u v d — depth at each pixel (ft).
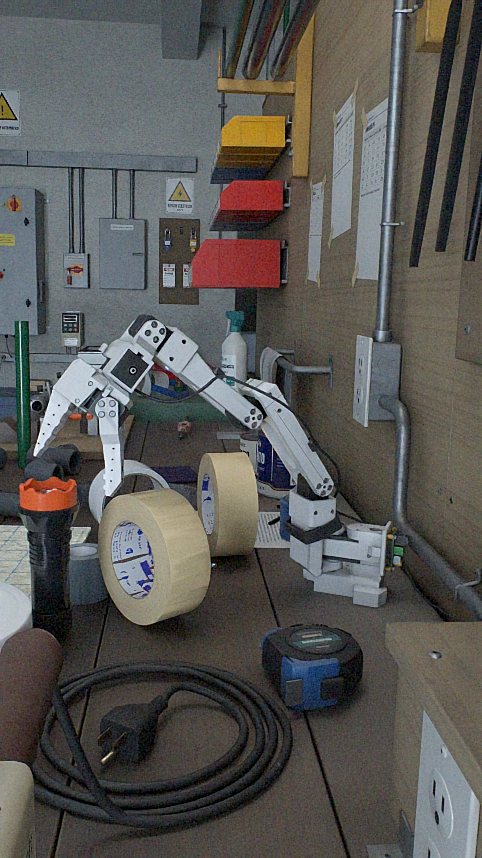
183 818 1.557
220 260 6.680
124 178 14.649
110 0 13.102
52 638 1.404
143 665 2.148
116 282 14.616
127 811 1.572
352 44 4.246
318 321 5.171
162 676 2.174
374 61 3.763
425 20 2.597
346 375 4.303
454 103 2.663
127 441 5.481
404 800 1.502
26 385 4.571
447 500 2.688
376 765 1.786
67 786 1.647
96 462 4.863
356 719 1.978
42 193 14.578
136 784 1.660
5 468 4.637
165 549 2.343
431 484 2.857
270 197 6.591
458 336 2.457
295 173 5.596
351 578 2.773
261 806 1.632
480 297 2.283
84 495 3.741
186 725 1.931
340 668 2.026
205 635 2.442
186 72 14.405
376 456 3.643
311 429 5.392
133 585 2.579
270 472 4.089
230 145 6.490
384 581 2.809
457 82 2.636
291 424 2.598
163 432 5.965
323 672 1.998
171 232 14.837
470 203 2.369
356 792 1.687
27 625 2.095
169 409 6.679
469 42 1.960
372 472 3.713
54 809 1.606
